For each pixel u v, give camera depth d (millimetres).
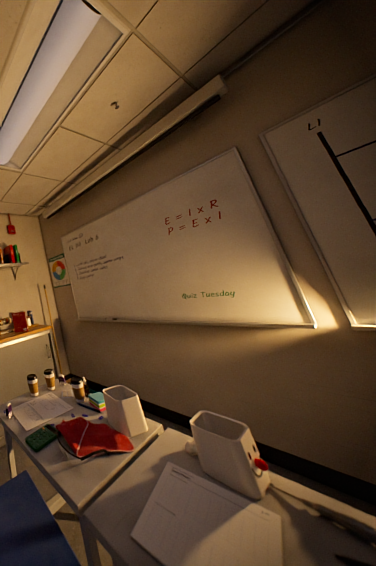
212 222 1435
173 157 1632
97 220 2295
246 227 1293
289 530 419
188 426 1633
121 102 1451
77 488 581
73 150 1873
